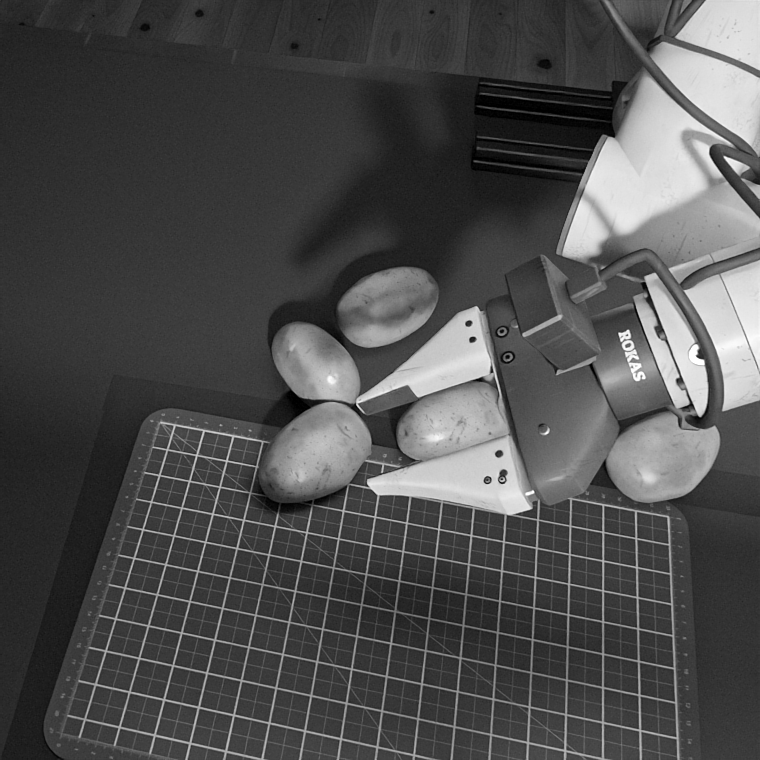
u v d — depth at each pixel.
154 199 1.125
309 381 0.910
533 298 0.545
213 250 1.078
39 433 0.939
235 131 1.193
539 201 1.124
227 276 1.056
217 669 0.803
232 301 1.036
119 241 1.086
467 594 0.841
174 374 0.980
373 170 1.154
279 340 0.948
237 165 1.158
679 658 0.809
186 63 1.271
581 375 0.584
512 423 0.601
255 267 1.064
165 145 1.178
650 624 0.826
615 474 0.878
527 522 0.881
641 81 0.668
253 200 1.124
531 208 1.117
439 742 0.769
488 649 0.813
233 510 0.888
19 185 1.138
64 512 0.889
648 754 0.764
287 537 0.872
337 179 1.145
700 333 0.531
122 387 0.970
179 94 1.234
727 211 0.634
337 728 0.775
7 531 0.878
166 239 1.088
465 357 0.634
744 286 0.541
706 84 0.636
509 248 1.081
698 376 0.548
